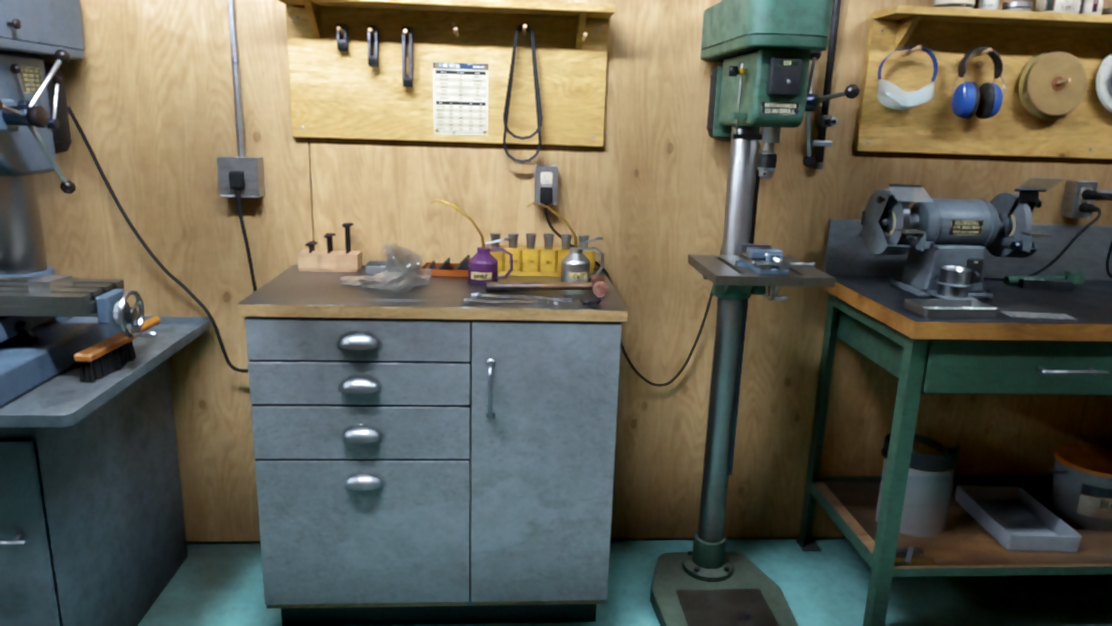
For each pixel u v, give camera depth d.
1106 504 2.232
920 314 1.874
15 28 1.695
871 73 2.203
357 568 1.965
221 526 2.429
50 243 2.181
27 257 1.911
